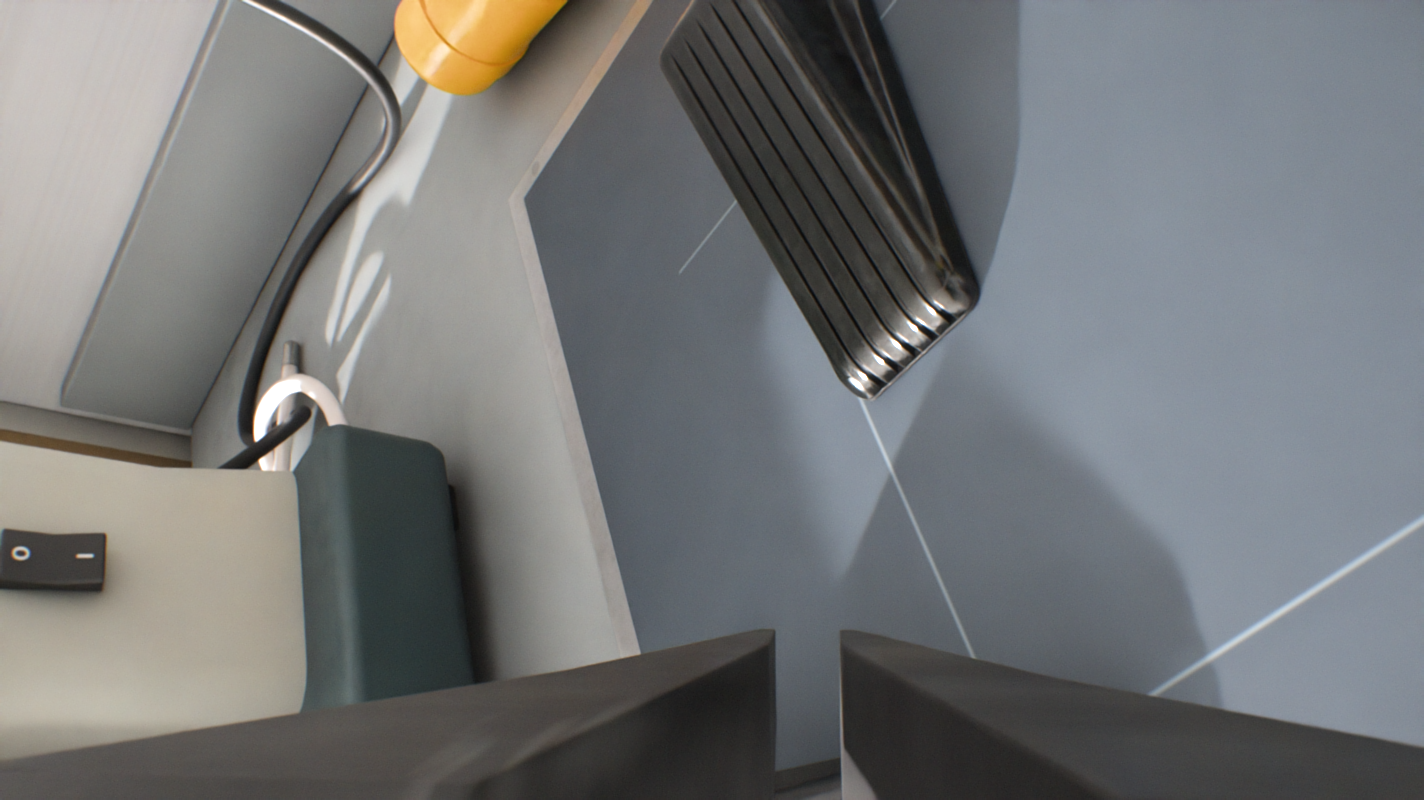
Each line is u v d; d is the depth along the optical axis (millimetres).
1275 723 60
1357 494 177
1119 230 218
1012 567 224
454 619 367
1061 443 220
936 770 70
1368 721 170
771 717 107
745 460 292
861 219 253
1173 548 199
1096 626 207
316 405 544
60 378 678
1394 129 182
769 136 272
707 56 283
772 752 109
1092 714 63
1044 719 61
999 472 230
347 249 549
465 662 361
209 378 683
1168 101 215
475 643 385
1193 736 56
